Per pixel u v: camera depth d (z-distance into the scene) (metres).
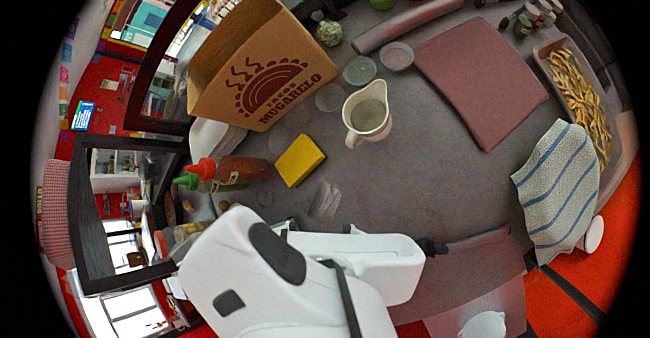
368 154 0.325
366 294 0.080
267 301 0.055
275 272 0.059
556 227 0.131
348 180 0.340
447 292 0.264
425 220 0.287
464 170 0.261
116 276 0.154
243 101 0.288
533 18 0.106
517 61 0.186
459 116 0.259
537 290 0.514
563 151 0.128
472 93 0.236
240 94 0.268
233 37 0.278
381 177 0.317
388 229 0.312
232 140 0.398
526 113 0.192
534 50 0.150
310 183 0.370
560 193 0.136
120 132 1.756
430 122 0.282
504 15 0.181
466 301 0.245
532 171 0.174
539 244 0.160
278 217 0.404
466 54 0.232
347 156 0.340
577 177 0.116
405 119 0.299
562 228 0.125
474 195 0.254
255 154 0.431
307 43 0.232
